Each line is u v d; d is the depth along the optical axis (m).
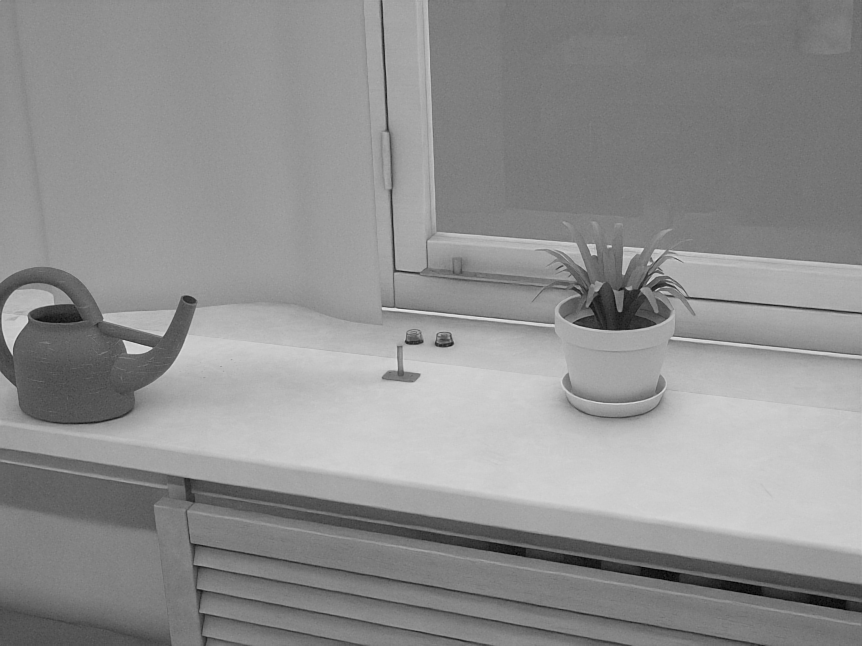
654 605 1.380
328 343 1.819
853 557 1.281
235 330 1.878
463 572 1.453
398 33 1.784
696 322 1.773
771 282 1.720
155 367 1.577
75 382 1.584
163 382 1.715
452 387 1.666
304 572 1.544
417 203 1.863
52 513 2.094
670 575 1.731
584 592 1.405
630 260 1.628
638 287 1.538
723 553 1.330
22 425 1.614
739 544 1.320
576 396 1.573
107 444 1.574
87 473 1.672
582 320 1.611
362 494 1.465
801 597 1.504
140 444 1.556
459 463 1.475
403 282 1.912
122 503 2.033
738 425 1.537
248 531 1.542
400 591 1.502
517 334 1.824
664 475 1.431
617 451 1.487
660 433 1.525
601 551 1.441
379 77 1.813
